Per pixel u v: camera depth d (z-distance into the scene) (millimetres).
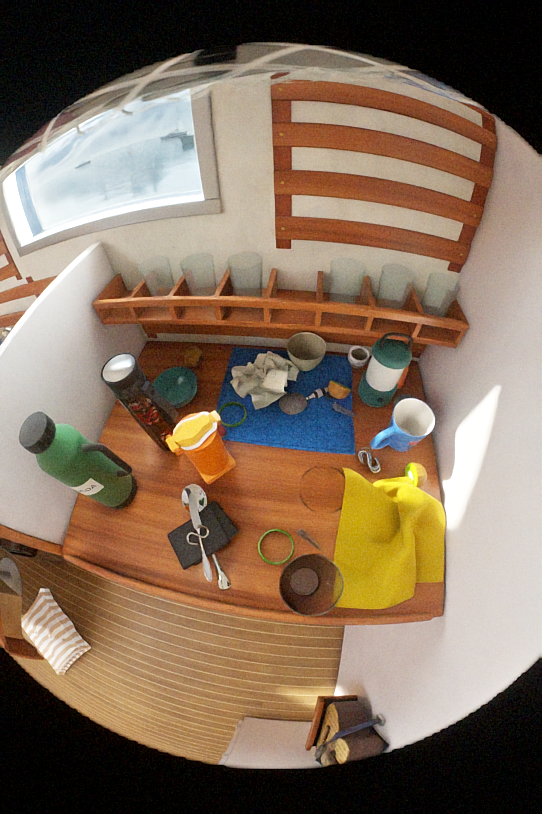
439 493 542
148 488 566
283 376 648
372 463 589
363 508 527
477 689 175
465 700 176
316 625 1108
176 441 452
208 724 750
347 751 242
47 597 1043
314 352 736
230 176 414
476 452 437
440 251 470
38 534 417
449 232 435
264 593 451
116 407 686
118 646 992
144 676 906
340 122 303
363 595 440
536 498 263
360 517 522
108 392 669
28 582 1106
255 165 393
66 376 511
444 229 433
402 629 550
